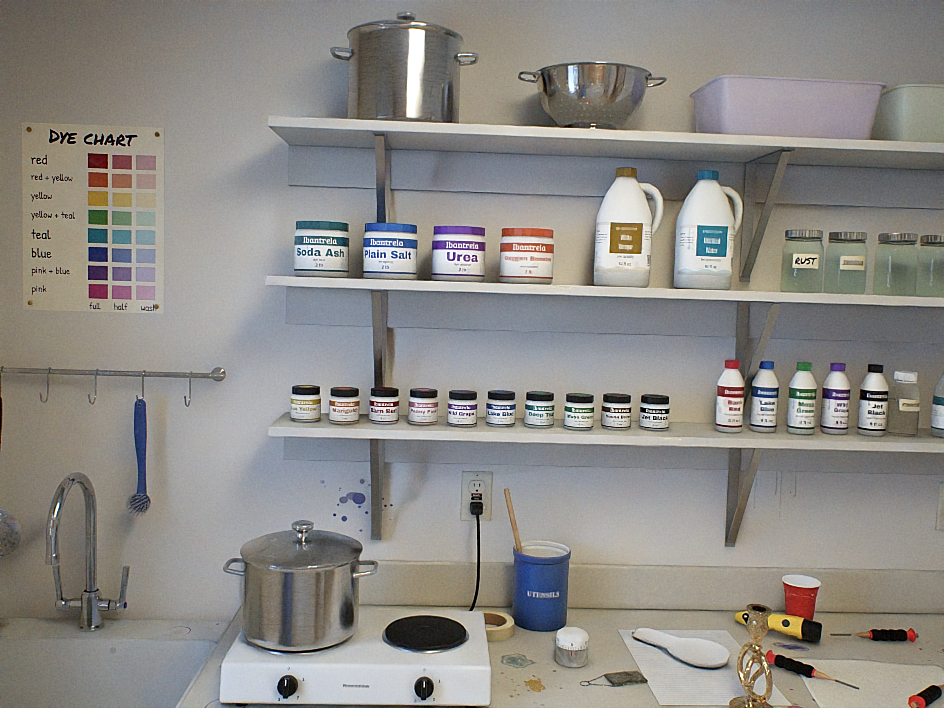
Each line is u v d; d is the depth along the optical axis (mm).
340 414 1804
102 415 1940
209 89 1894
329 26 1894
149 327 1929
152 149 1898
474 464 1982
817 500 2021
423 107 1686
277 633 1518
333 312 1923
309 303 1919
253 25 1887
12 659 1836
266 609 1521
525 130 1681
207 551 1973
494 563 1986
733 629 1905
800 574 2012
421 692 1475
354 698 1493
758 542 2024
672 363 1983
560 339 1968
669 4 1920
